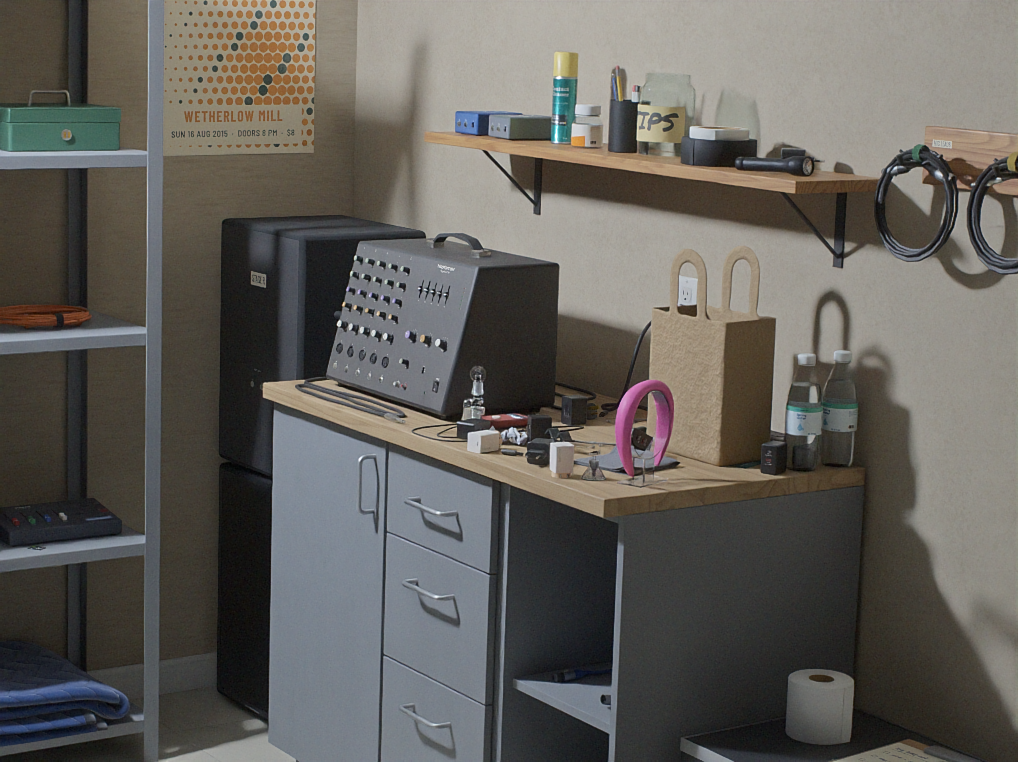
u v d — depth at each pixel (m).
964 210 3.839
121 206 5.200
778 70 4.209
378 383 4.541
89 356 5.215
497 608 4.111
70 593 5.264
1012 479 3.789
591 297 4.747
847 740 3.840
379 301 4.595
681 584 3.861
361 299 4.652
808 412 3.978
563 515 4.128
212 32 5.256
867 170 4.029
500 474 3.991
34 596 5.234
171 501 5.394
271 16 5.335
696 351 4.047
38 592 5.238
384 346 4.548
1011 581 3.806
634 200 4.602
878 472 4.058
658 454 3.914
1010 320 3.768
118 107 5.157
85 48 5.048
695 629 3.896
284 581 4.748
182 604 5.455
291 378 5.022
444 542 4.209
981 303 3.820
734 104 4.320
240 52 5.305
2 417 5.119
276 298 5.053
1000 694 3.845
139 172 5.211
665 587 3.842
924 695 3.998
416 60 5.257
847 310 4.097
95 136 4.766
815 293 4.165
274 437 4.741
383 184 5.418
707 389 4.032
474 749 4.171
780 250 4.238
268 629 5.195
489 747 4.153
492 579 4.095
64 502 5.004
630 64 4.582
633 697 3.842
